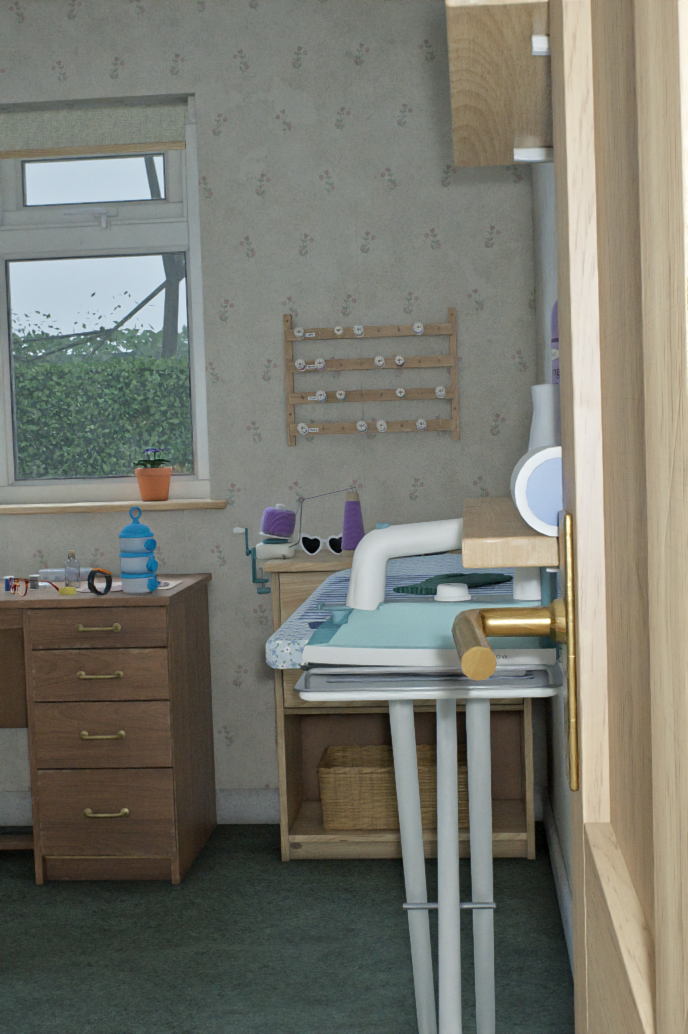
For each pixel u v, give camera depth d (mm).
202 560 4225
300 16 4107
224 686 4241
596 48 706
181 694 3779
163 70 4149
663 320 399
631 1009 533
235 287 4169
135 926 3372
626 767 664
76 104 4240
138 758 3659
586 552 747
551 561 885
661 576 419
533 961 3065
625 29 582
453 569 2393
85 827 3682
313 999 2898
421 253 4118
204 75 4140
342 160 4121
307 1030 2746
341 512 4182
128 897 3589
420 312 4128
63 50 4170
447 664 1466
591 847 710
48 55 4174
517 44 962
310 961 3110
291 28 4111
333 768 3866
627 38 576
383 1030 2734
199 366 4327
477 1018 2341
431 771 3844
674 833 405
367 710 3813
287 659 1633
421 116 4095
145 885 3683
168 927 3358
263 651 4225
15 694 4245
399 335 4103
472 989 2922
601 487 744
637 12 434
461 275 4112
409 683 1448
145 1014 2848
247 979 3017
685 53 353
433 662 1469
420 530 1494
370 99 4104
